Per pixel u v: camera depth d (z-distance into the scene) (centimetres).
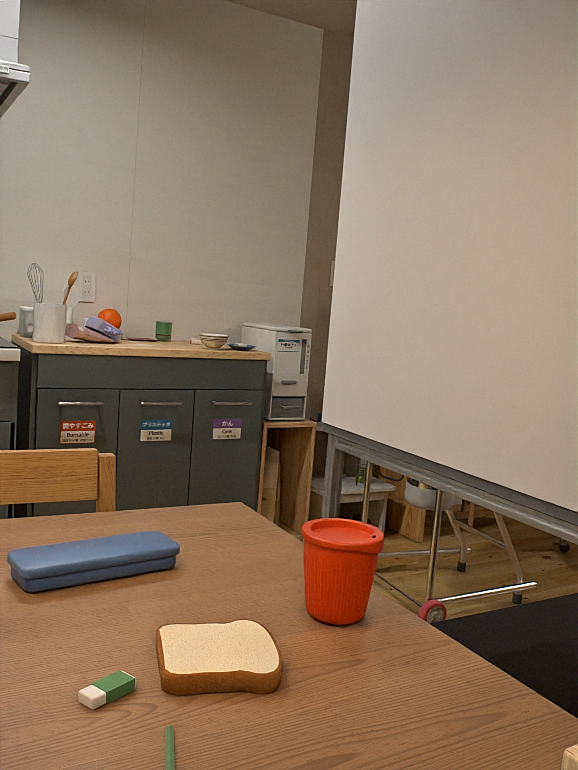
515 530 367.7
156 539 98.8
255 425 288.4
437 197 137.4
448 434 134.1
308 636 81.2
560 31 112.3
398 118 147.9
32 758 56.1
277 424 298.6
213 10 301.4
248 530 116.3
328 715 65.8
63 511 255.3
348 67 336.6
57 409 249.4
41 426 247.5
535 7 116.7
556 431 112.7
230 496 287.4
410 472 146.1
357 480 332.4
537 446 115.9
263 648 73.3
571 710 157.8
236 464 286.7
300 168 331.9
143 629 79.6
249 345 294.5
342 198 165.5
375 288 154.2
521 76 119.3
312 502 328.9
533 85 117.1
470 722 66.3
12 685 66.1
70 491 125.6
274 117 322.0
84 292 291.3
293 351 301.5
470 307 129.5
